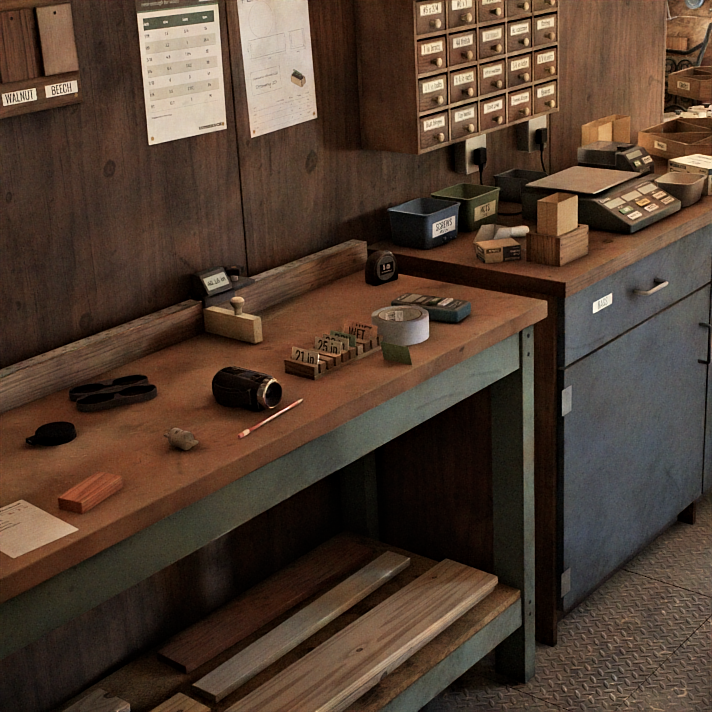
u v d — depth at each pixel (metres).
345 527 3.119
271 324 2.591
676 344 3.205
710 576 3.285
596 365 2.894
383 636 2.601
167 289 2.566
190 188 2.566
